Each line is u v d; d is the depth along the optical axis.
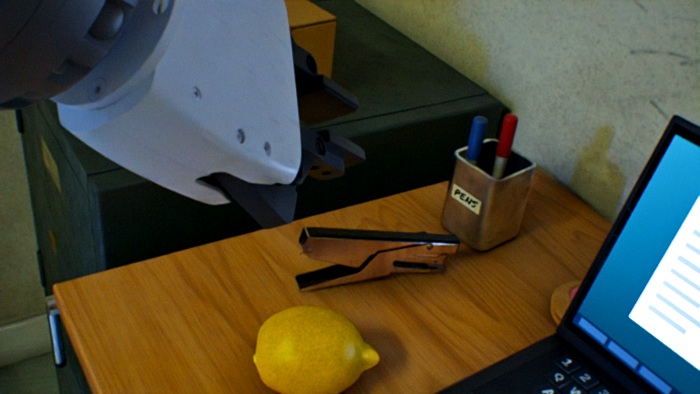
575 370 0.698
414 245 0.783
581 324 0.716
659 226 0.663
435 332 0.745
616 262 0.692
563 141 0.991
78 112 0.277
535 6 0.983
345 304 0.766
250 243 0.832
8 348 1.600
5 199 1.439
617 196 0.935
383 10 1.272
